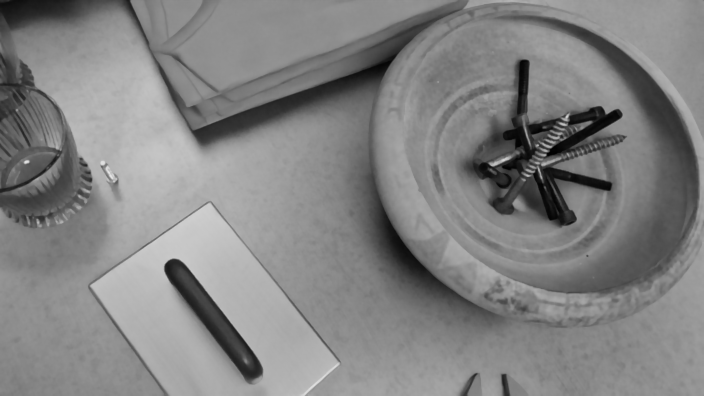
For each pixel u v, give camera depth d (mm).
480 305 447
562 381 514
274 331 482
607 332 537
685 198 520
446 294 529
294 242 528
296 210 539
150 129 549
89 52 571
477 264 436
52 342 469
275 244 525
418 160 519
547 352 522
